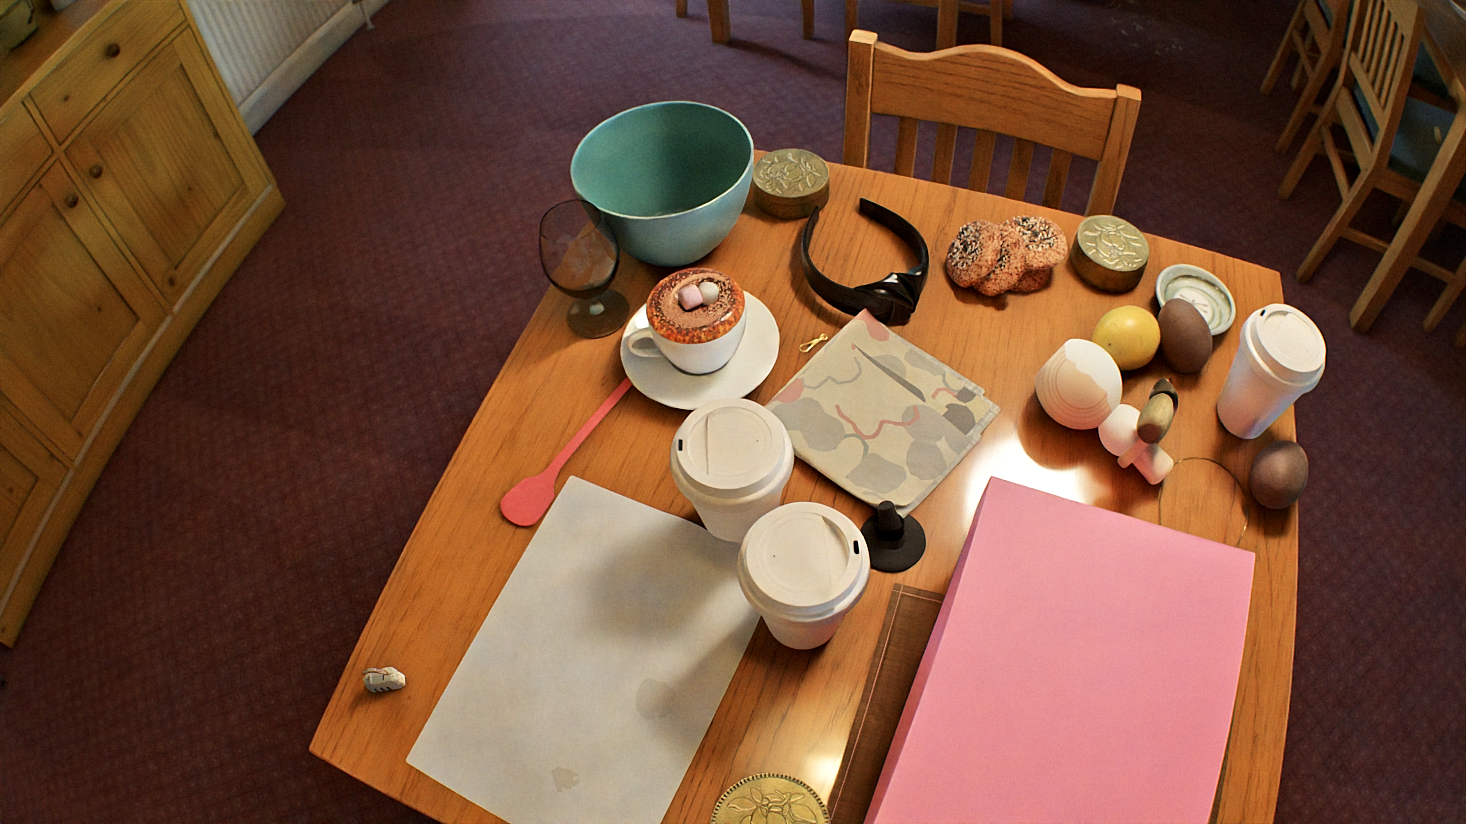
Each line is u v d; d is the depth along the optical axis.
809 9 2.313
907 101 0.984
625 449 0.769
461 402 1.739
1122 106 0.875
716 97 2.264
